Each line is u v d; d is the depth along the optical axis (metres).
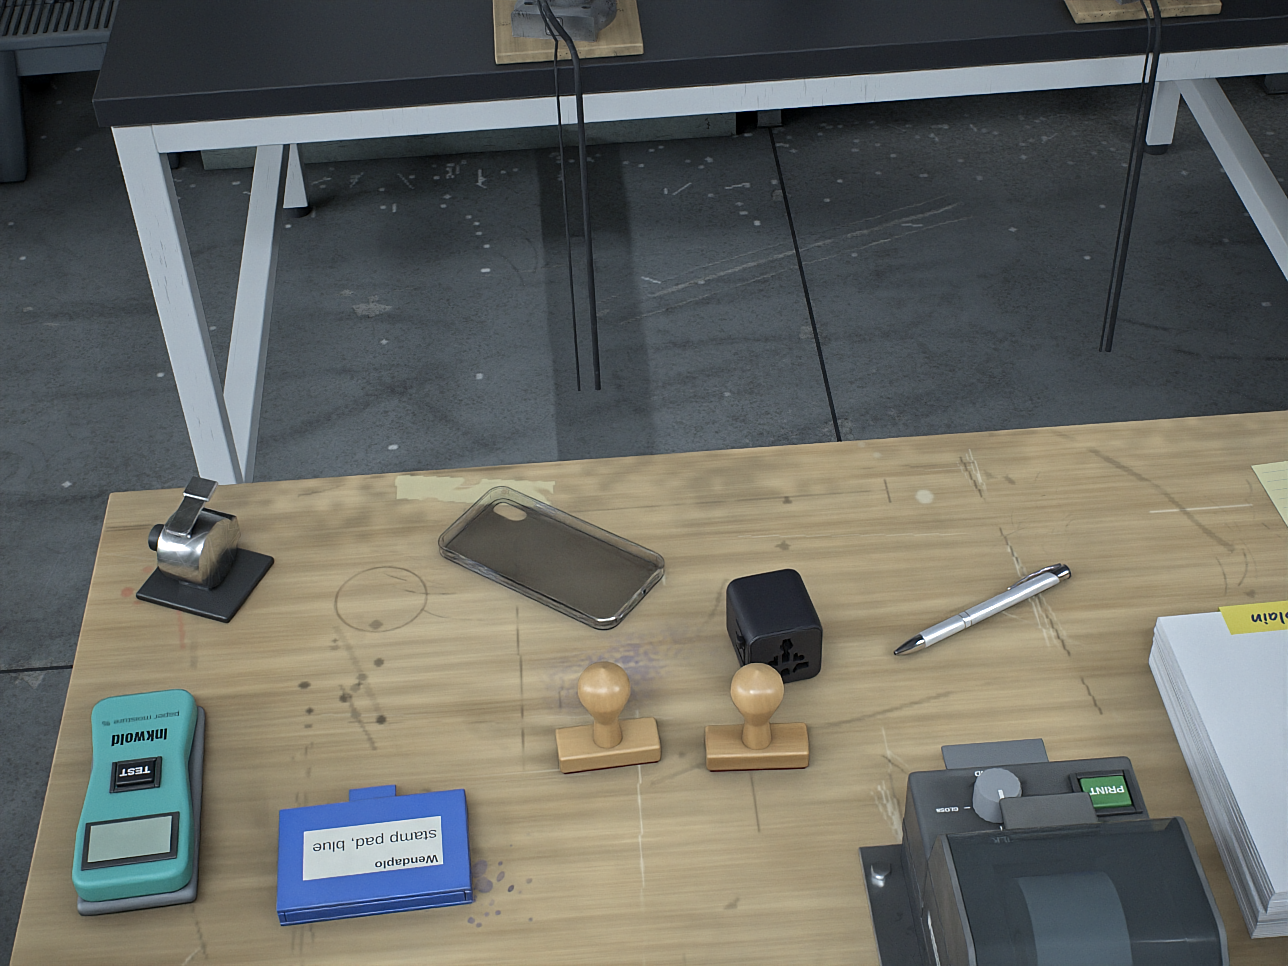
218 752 1.180
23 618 2.477
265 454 2.706
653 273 3.001
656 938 1.066
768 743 1.145
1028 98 3.354
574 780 1.153
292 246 3.093
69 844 1.130
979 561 1.281
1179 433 1.372
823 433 2.696
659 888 1.092
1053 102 3.341
